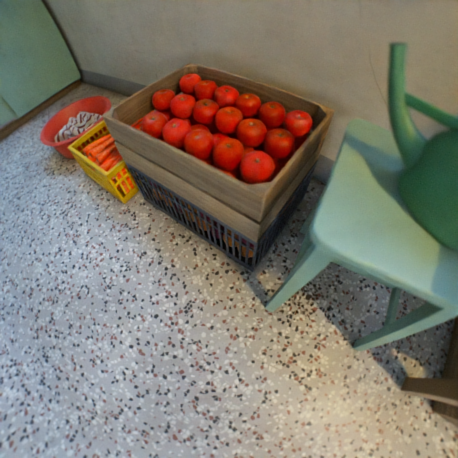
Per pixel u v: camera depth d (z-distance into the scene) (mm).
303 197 825
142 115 625
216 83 661
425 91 435
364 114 590
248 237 540
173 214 764
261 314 652
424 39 365
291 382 561
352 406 520
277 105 536
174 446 473
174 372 572
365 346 543
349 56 490
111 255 735
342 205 298
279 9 485
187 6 600
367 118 593
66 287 675
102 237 767
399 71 223
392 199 305
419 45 377
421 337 600
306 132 529
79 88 1339
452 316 282
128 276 701
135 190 847
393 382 543
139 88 1099
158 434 487
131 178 797
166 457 458
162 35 748
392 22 375
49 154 996
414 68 415
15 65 956
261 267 721
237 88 634
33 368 541
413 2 338
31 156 1000
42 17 946
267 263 727
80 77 1294
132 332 620
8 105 1028
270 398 542
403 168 337
